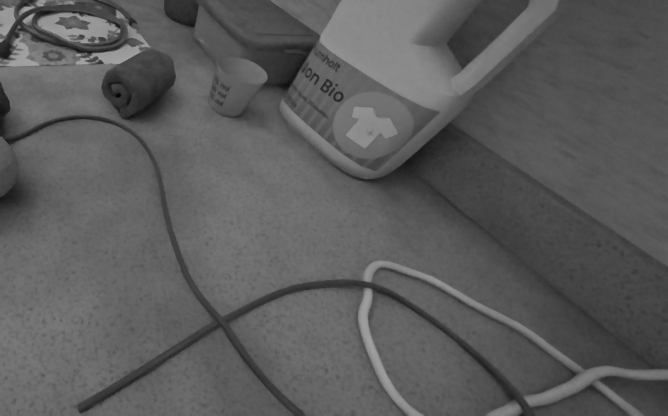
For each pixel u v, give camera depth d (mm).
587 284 279
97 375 194
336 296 256
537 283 297
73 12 557
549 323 269
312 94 375
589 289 278
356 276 272
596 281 274
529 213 304
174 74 391
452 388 221
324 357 222
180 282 243
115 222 272
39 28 469
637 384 244
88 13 559
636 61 254
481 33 332
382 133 320
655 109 249
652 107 250
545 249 298
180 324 222
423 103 288
